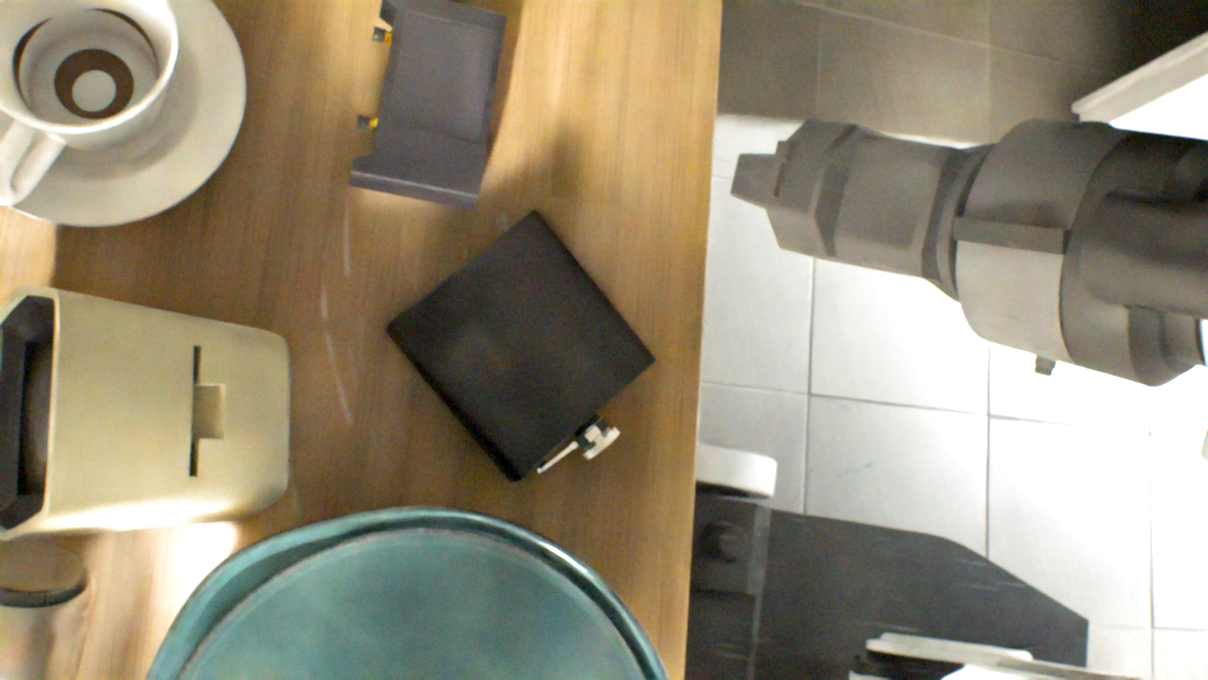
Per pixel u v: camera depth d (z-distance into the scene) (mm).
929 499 1634
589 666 472
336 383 547
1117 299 350
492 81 566
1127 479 1737
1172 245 325
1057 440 1712
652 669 488
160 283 531
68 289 519
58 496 399
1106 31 1872
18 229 517
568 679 466
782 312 1616
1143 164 368
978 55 1789
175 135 535
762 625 1352
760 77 1669
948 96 1759
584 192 599
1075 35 1852
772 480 1395
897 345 1660
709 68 632
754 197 511
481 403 538
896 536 1421
